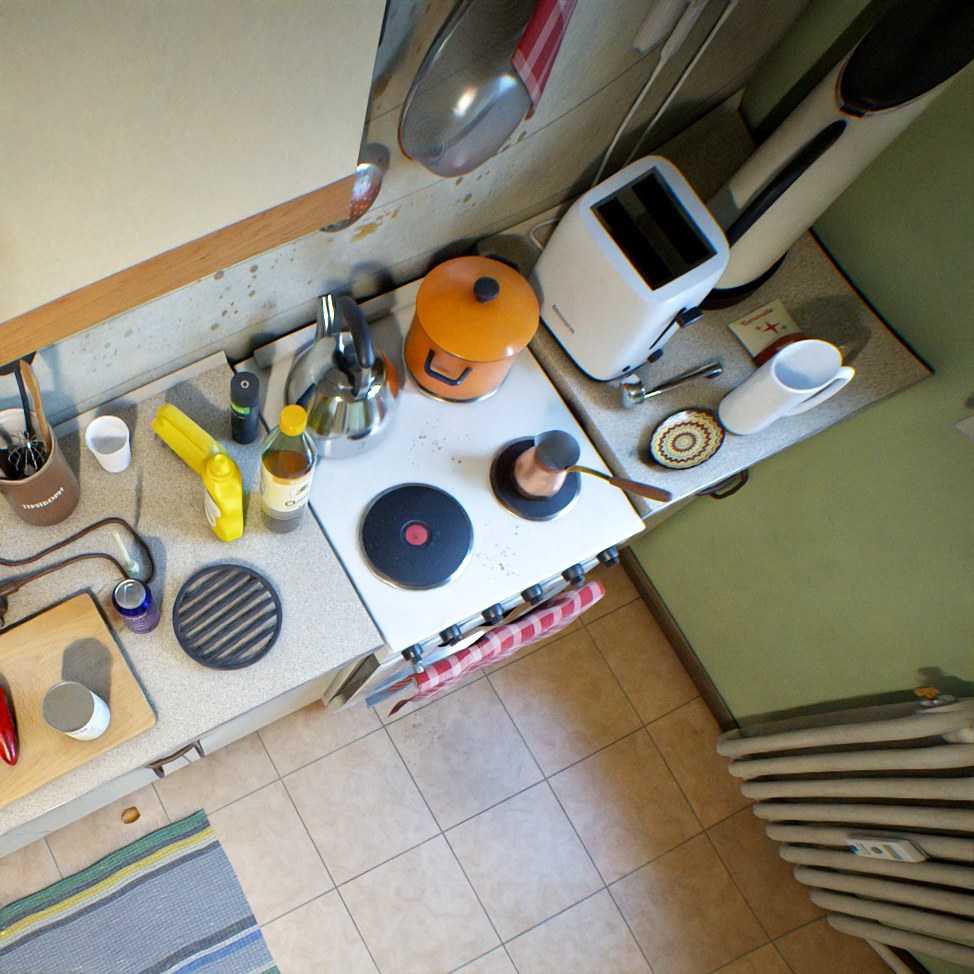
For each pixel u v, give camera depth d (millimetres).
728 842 1877
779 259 1196
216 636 1097
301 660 1106
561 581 1303
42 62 390
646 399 1179
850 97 1006
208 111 453
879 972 1818
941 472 1227
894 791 1347
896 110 1008
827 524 1390
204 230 545
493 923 1851
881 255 1191
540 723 1943
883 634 1402
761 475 1465
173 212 514
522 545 1153
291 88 467
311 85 472
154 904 1866
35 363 1015
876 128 1017
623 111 1124
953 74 1004
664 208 1043
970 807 1378
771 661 1668
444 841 1890
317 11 439
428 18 819
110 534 1148
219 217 539
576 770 1919
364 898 1867
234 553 1139
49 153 430
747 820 1887
